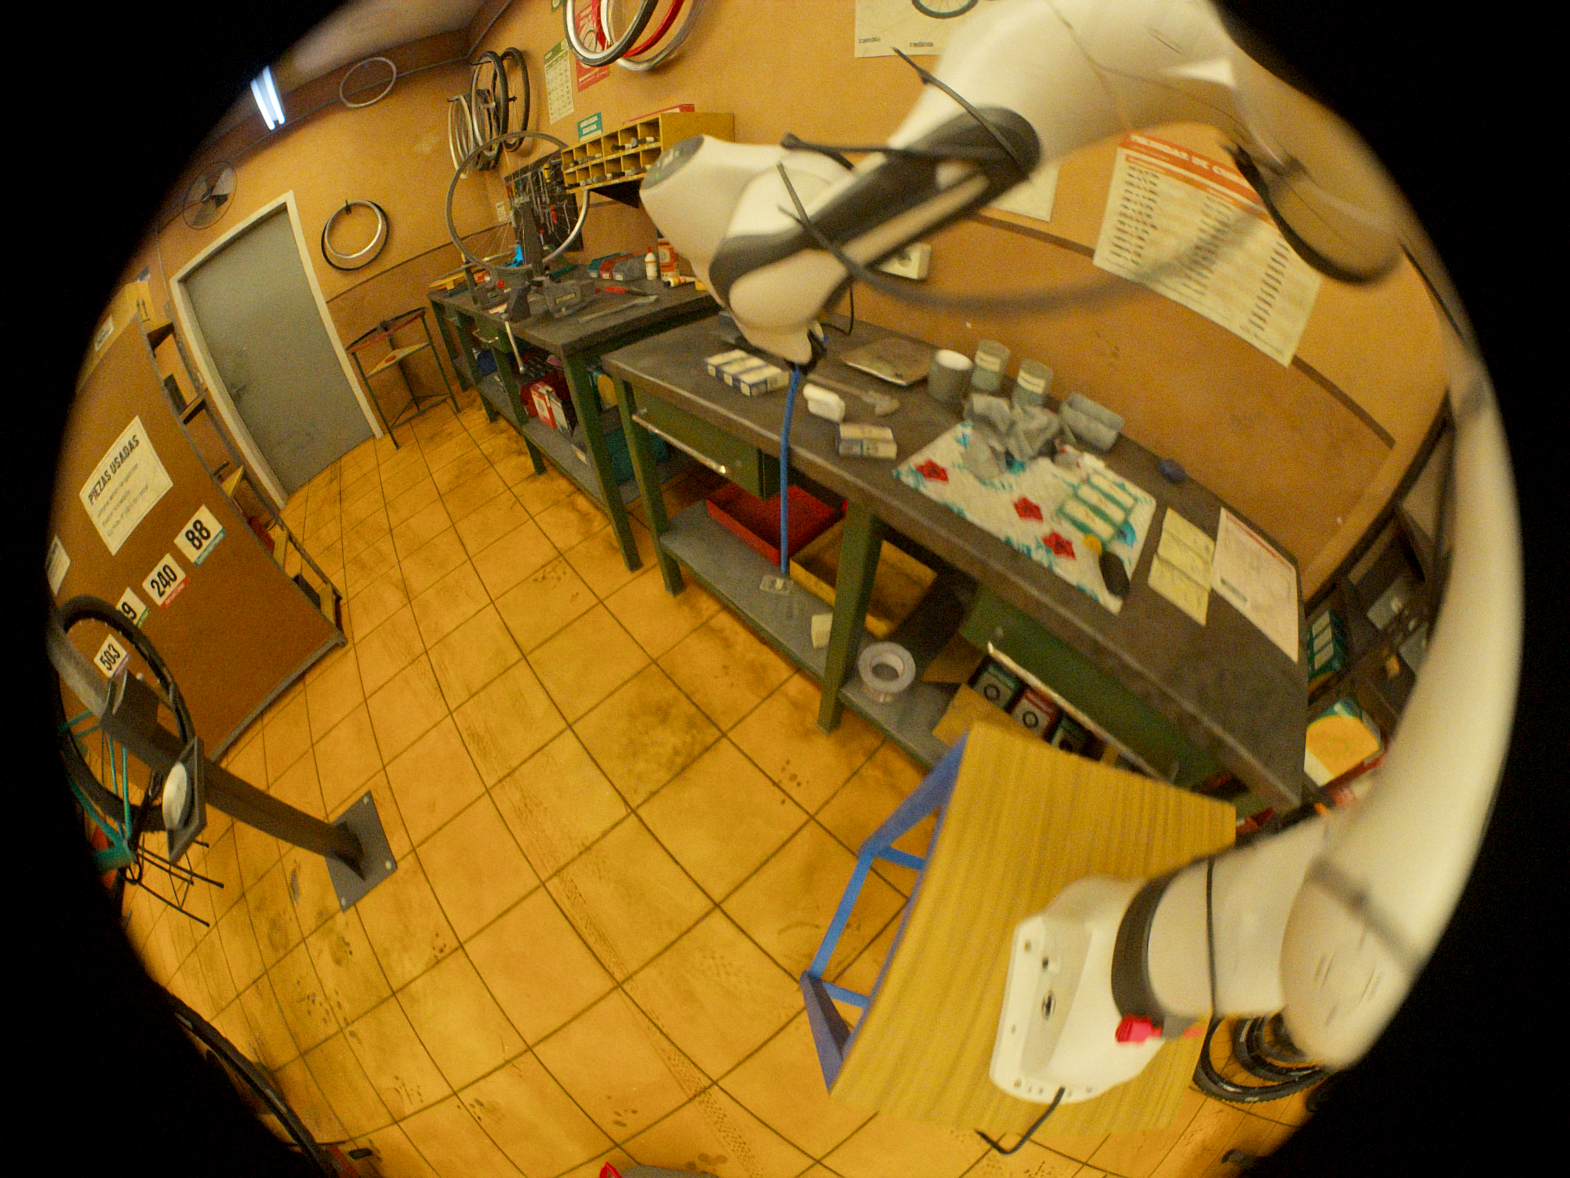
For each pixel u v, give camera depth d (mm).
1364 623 388
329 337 1855
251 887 704
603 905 960
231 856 738
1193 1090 426
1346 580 454
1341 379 334
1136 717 468
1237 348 483
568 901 956
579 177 1083
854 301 1061
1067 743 902
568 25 606
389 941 777
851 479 623
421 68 959
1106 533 522
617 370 925
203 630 804
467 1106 508
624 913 952
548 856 1028
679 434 909
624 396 1005
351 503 2073
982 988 275
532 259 1386
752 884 1018
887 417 732
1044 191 567
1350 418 350
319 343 1885
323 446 2320
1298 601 485
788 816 1134
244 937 559
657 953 893
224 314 1098
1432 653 51
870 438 644
